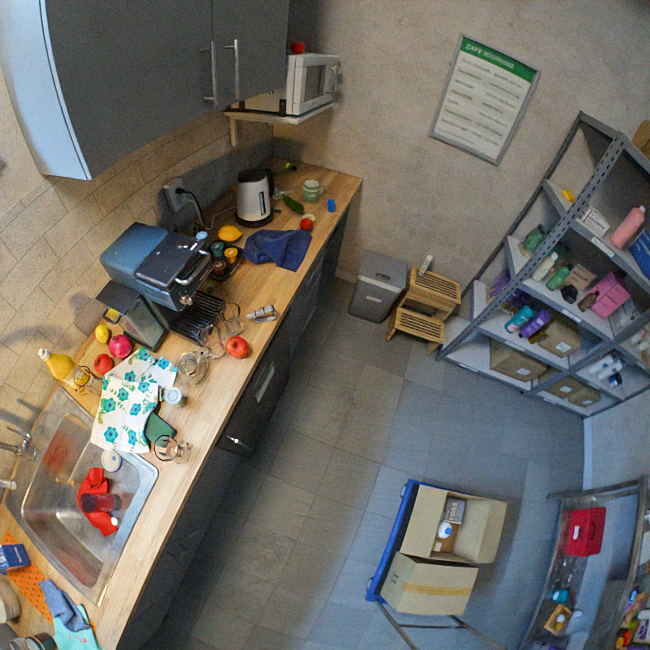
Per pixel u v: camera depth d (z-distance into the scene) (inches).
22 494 15.61
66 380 22.37
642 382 42.62
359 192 60.68
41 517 16.91
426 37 27.85
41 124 9.74
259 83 25.07
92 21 5.72
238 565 41.08
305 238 42.24
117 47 8.74
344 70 38.44
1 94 6.39
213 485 36.24
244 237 41.95
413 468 56.73
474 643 27.33
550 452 58.66
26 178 13.69
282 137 55.38
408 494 47.80
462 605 26.50
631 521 24.90
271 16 18.66
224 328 32.58
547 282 42.45
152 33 10.12
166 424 24.20
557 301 41.24
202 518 35.61
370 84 39.28
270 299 35.69
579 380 57.00
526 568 38.91
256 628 32.29
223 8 13.24
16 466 17.26
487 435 61.97
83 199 21.57
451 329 75.61
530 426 63.61
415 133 44.18
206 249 25.33
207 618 31.95
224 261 36.28
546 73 22.39
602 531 29.94
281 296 36.14
